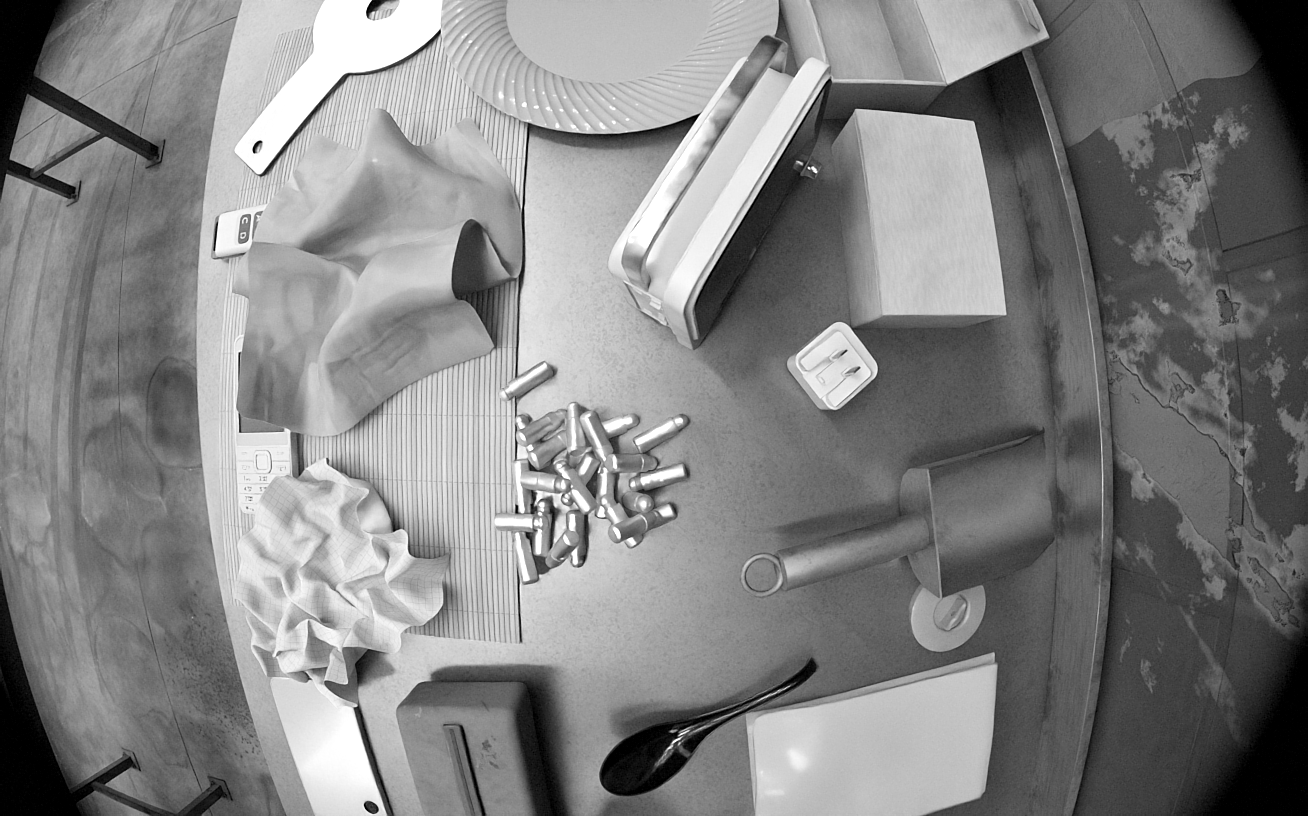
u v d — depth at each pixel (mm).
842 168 396
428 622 402
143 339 1237
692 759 401
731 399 410
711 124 283
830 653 404
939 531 404
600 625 405
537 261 414
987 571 365
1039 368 411
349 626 398
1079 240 354
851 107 397
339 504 390
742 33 407
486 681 404
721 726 389
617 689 403
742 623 405
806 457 409
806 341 412
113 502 1222
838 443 409
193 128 1257
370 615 378
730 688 403
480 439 406
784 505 408
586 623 405
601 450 388
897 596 405
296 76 411
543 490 383
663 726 392
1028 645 403
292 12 423
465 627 402
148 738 1196
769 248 414
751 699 385
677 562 407
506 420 407
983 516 405
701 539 407
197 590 1215
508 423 407
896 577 406
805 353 380
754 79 283
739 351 411
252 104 420
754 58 285
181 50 1269
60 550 1216
